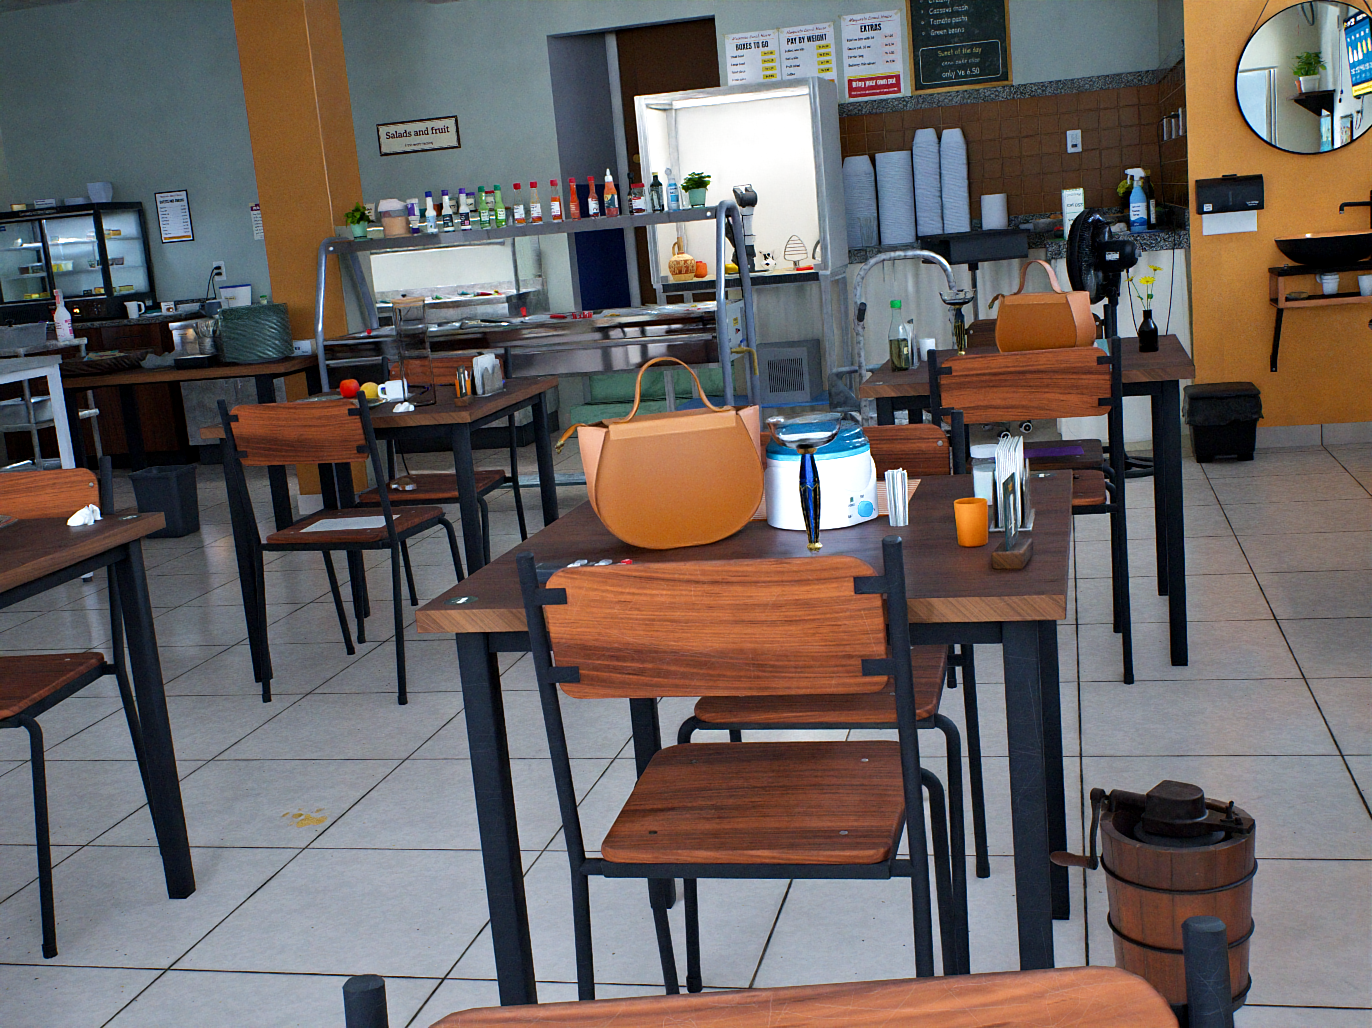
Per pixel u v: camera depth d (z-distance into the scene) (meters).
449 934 2.760
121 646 3.114
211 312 9.228
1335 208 6.475
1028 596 1.773
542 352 6.470
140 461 7.377
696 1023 0.782
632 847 1.915
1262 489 5.874
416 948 2.717
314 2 6.893
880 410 3.926
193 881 3.045
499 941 2.078
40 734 2.817
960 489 2.436
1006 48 8.455
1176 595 3.842
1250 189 6.423
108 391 9.396
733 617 1.776
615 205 6.528
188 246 9.825
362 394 3.988
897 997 0.777
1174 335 4.410
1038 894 1.879
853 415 6.878
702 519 2.197
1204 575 4.714
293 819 3.388
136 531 2.849
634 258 10.402
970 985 0.776
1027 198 8.591
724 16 8.777
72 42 9.726
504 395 4.461
